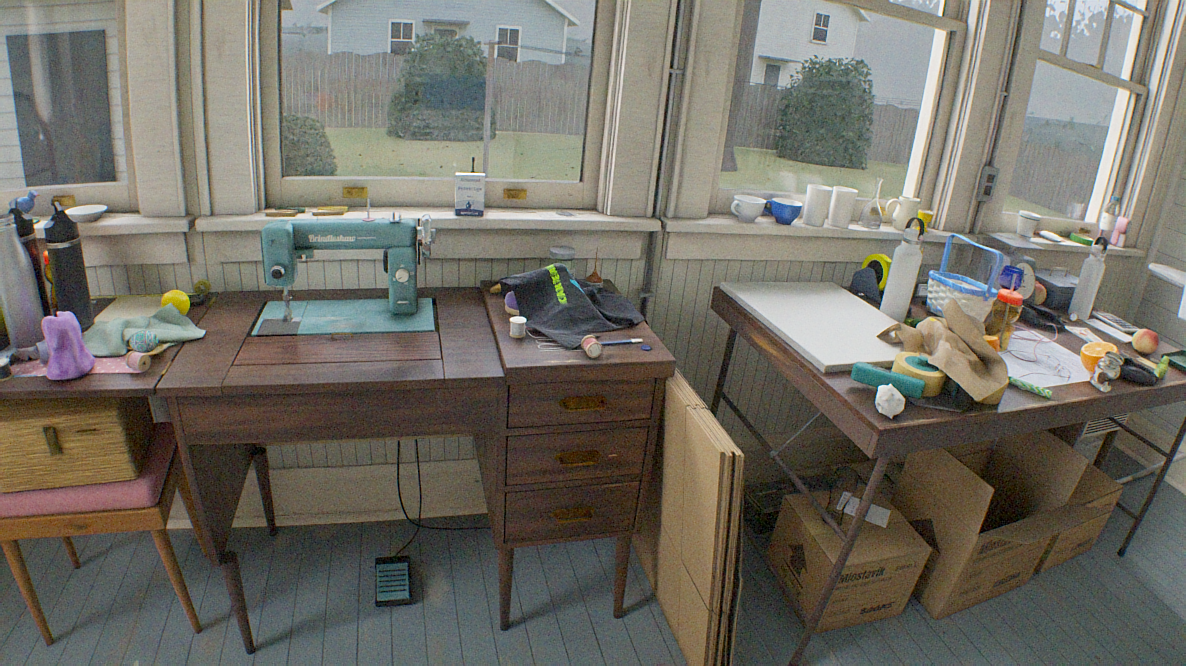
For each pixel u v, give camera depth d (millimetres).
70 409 1089
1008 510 1809
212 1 1177
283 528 1720
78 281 1105
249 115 1313
